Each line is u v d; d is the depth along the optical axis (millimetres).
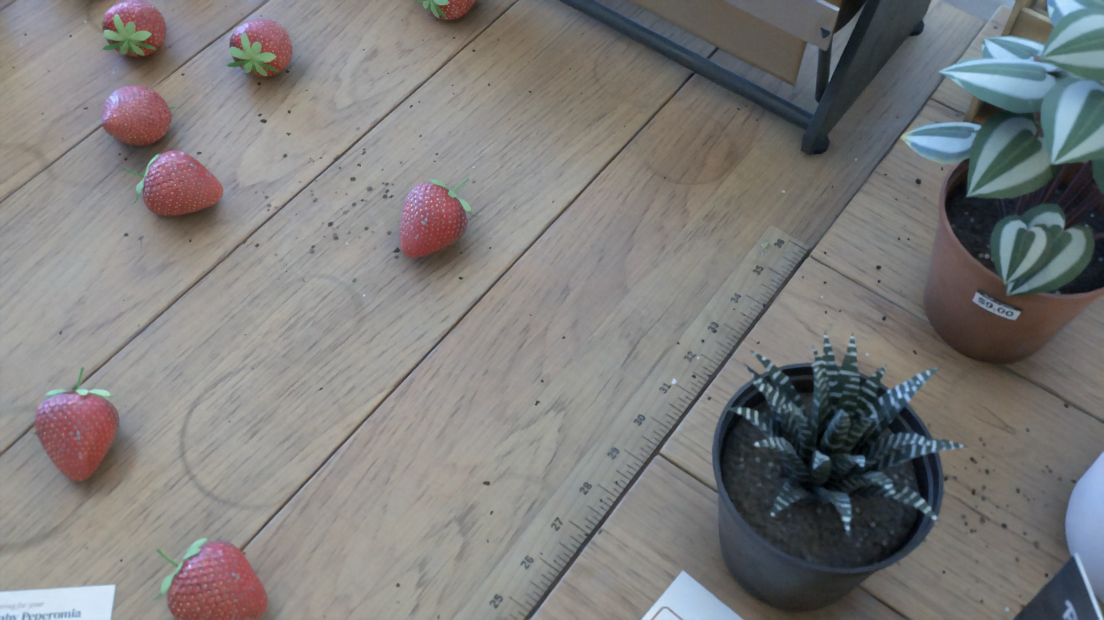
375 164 779
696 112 813
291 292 718
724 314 711
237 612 580
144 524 628
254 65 804
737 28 768
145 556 618
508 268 734
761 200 769
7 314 704
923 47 856
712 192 772
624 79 830
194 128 794
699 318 709
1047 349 682
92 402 632
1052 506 625
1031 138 567
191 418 666
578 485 643
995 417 655
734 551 566
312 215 753
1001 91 562
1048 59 519
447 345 698
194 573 575
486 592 606
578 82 828
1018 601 594
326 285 721
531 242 745
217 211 753
